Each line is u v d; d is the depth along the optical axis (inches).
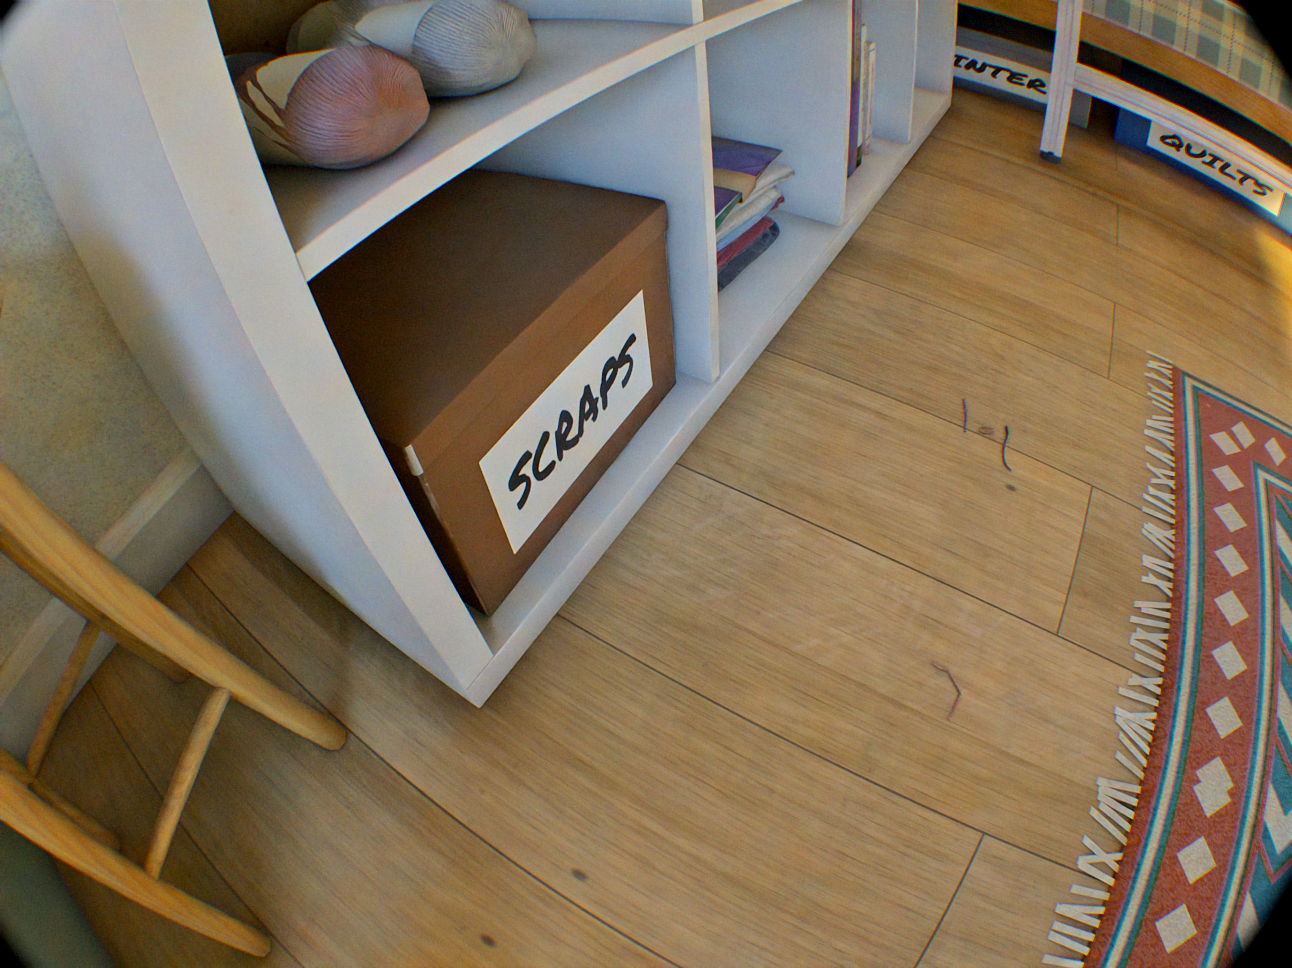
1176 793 15.66
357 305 20.05
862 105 35.87
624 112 20.66
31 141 13.13
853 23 30.41
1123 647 19.76
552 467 22.09
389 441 16.13
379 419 16.64
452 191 24.24
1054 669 19.86
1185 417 25.51
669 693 21.39
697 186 21.32
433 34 12.64
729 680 21.44
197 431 20.71
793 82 29.79
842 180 32.37
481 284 19.82
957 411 27.50
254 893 17.49
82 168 10.83
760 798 18.89
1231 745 15.96
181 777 14.46
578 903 17.36
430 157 12.21
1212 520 21.87
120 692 22.48
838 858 17.36
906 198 38.99
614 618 23.29
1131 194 39.92
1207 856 13.83
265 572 25.83
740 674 21.53
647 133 20.82
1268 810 13.84
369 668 22.81
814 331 31.41
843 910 16.32
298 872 18.07
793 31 27.64
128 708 22.00
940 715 19.66
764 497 25.79
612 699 21.45
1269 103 29.56
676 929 16.61
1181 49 32.85
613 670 22.08
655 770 19.82
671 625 22.91
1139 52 36.20
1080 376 28.16
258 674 17.60
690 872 17.69
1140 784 16.48
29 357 17.52
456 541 19.08
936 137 45.17
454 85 13.50
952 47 44.57
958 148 43.90
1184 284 32.54
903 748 19.20
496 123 13.03
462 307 19.19
